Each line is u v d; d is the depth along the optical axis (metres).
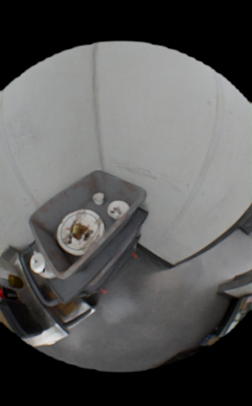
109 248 0.487
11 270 0.254
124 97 0.302
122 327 0.577
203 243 0.523
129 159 0.563
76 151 0.524
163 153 0.409
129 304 0.800
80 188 0.597
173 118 0.268
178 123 0.271
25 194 0.384
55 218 0.524
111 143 0.563
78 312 0.563
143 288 0.929
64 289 0.330
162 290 0.883
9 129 0.148
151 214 0.734
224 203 0.311
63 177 0.547
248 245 0.877
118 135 0.494
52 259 0.291
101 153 0.674
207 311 0.466
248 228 0.975
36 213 0.416
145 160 0.499
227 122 0.119
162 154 0.416
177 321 0.527
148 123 0.351
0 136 0.125
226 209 0.313
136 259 1.185
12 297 0.140
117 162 0.640
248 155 0.118
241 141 0.116
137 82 0.206
